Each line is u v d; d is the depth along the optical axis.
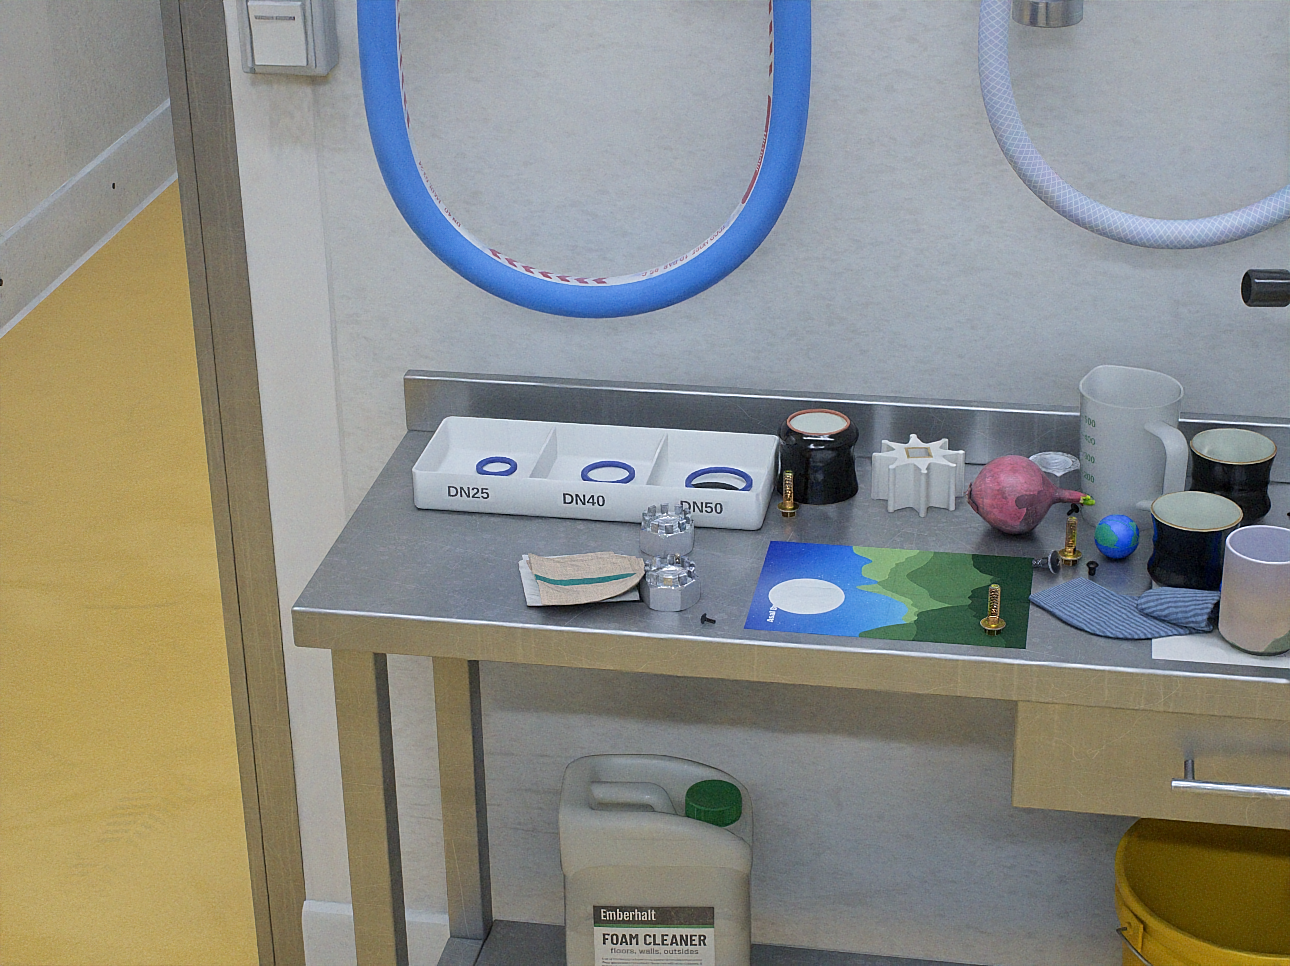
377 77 2.286
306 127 2.458
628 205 2.431
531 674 2.680
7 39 4.930
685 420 2.446
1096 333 2.399
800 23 2.235
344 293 2.528
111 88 5.460
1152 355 2.398
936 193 2.368
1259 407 2.400
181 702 3.614
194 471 4.333
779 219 2.408
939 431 2.401
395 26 2.275
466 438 2.445
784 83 2.257
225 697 3.625
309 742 2.771
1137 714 2.098
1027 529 2.251
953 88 2.322
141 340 4.890
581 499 2.305
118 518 4.170
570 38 2.370
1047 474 2.315
